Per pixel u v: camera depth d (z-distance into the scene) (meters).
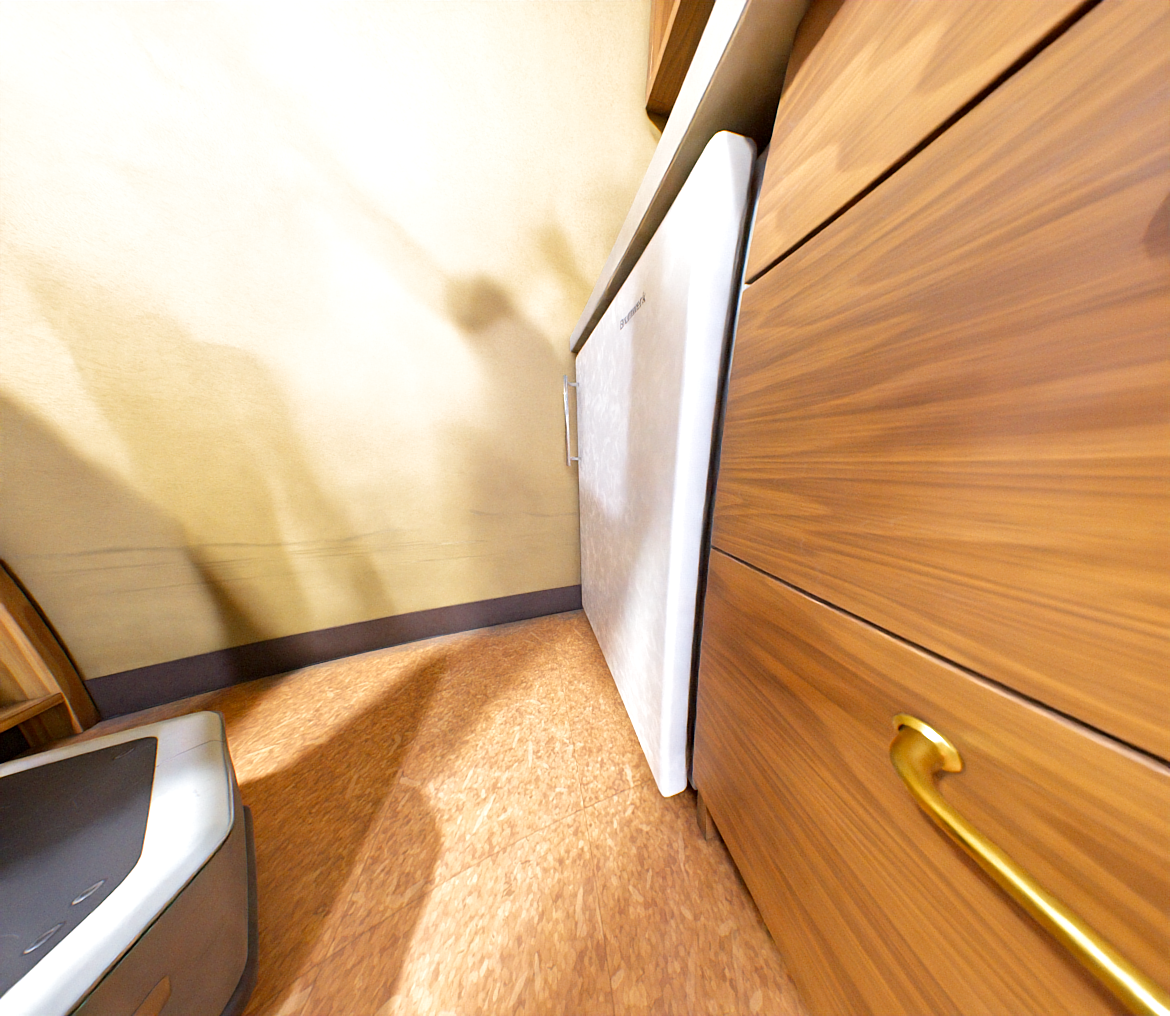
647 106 0.704
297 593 0.734
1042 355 0.132
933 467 0.154
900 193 0.168
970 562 0.148
